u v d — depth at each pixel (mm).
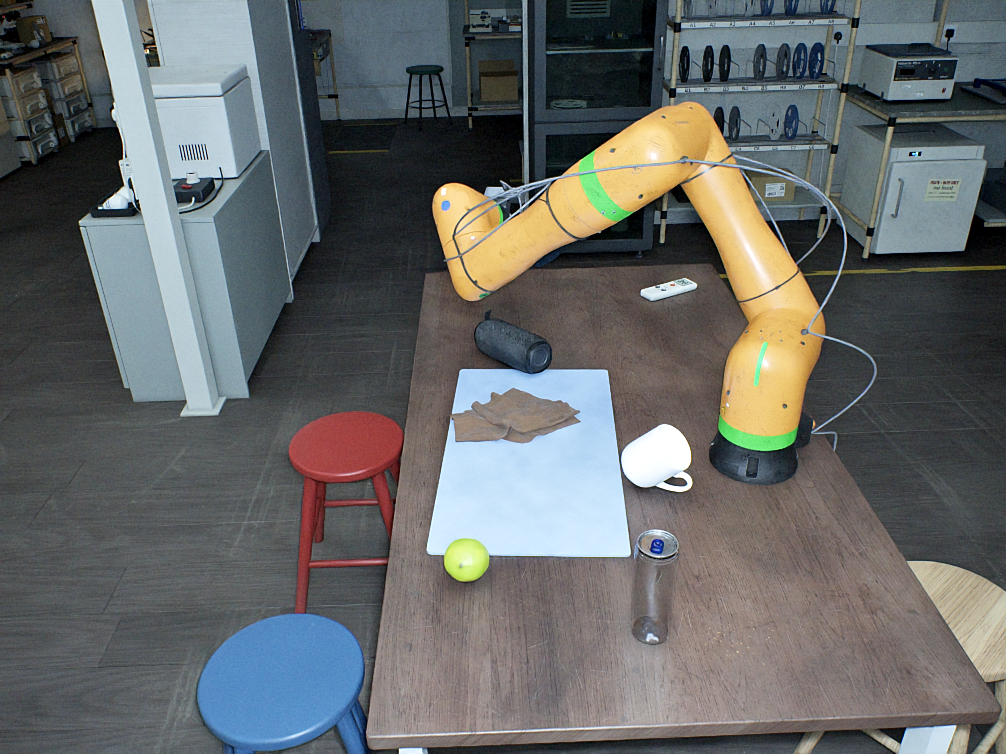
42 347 3653
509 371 1837
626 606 1226
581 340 1968
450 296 2204
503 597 1248
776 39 4355
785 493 1448
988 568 2330
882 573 1273
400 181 5708
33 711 1985
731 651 1148
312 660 1528
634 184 1354
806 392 3176
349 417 2247
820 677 1106
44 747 1898
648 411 1690
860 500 1427
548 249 1528
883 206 4167
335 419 2240
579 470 1513
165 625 2216
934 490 2639
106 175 6016
